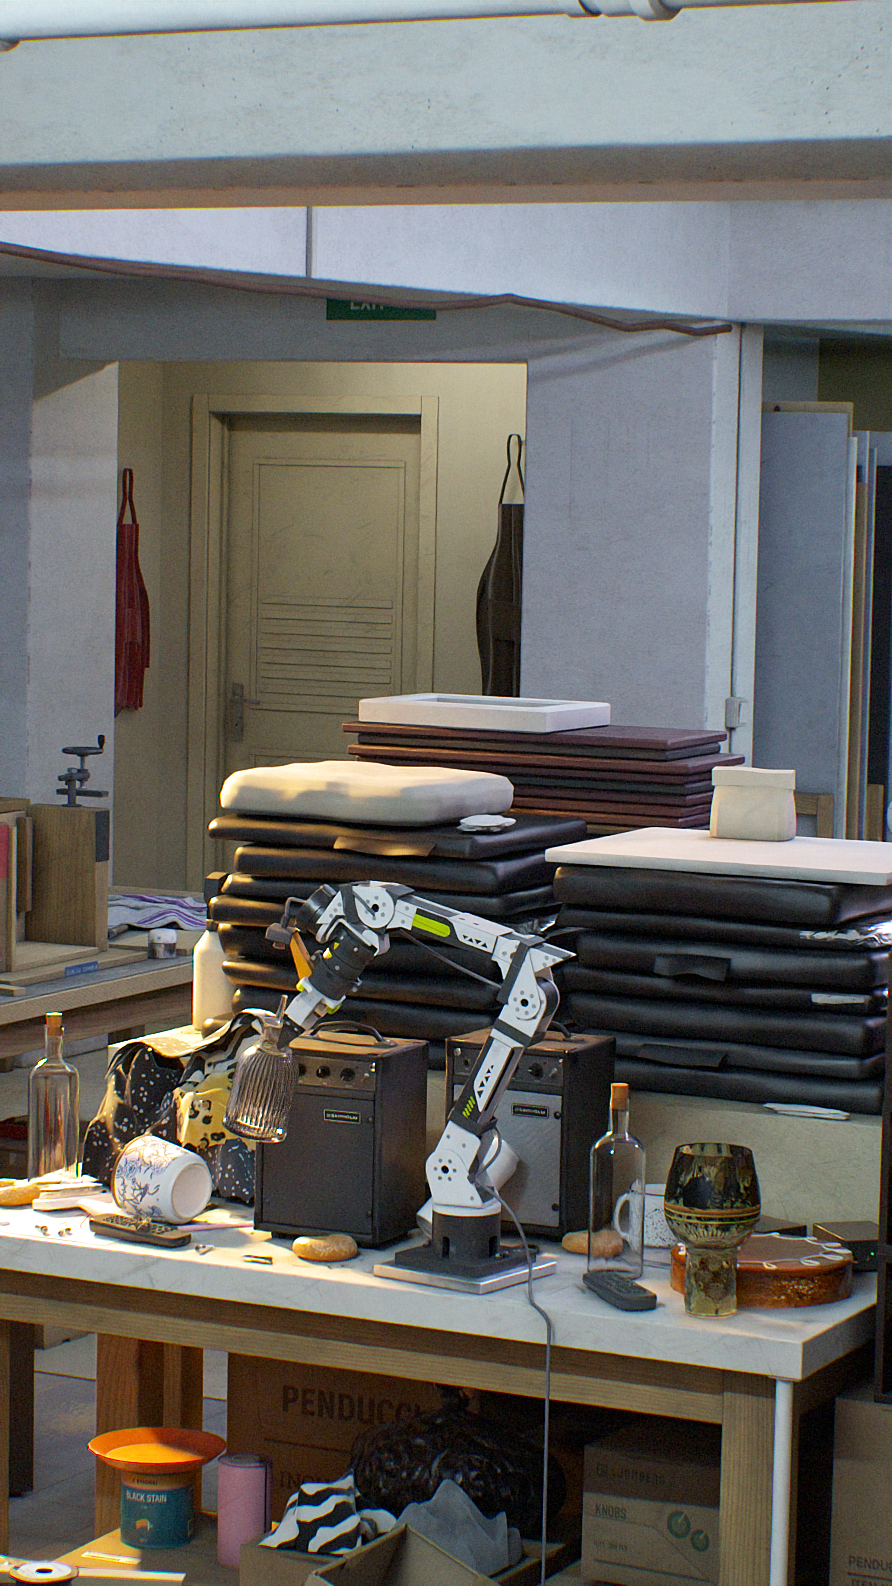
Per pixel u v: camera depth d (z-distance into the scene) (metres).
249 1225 5.482
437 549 12.787
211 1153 5.677
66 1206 5.542
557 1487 5.526
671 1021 5.661
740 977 5.584
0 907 7.854
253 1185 5.616
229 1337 5.299
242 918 5.968
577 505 10.777
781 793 5.912
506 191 5.405
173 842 13.357
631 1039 5.701
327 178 5.431
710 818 5.951
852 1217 5.463
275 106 5.461
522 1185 5.416
